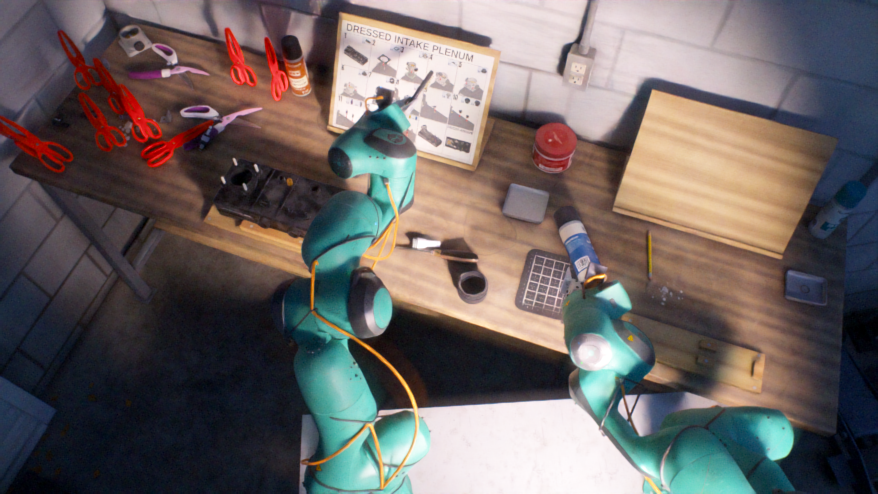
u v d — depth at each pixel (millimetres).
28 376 2330
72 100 1985
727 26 1472
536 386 2453
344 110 1880
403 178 1398
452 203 1799
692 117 1617
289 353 2515
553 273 1688
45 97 2045
